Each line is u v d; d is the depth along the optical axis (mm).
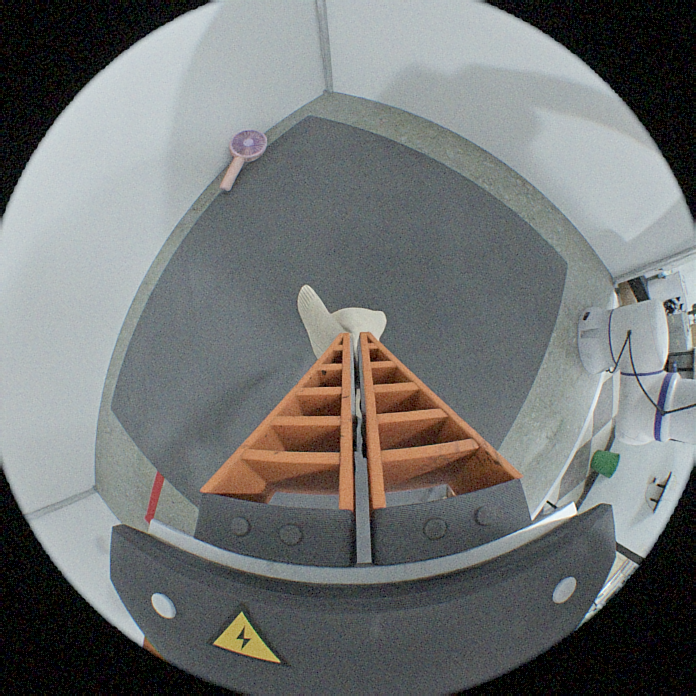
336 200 463
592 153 190
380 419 56
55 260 165
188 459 428
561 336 431
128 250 368
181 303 455
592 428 1077
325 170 471
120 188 245
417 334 438
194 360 444
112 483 423
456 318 439
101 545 222
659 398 130
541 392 423
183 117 248
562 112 161
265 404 435
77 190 138
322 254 454
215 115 313
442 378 431
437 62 248
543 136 282
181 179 387
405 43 214
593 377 418
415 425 57
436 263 448
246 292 451
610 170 175
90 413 401
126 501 418
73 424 321
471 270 445
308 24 162
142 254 419
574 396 418
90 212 204
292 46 235
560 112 166
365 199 462
